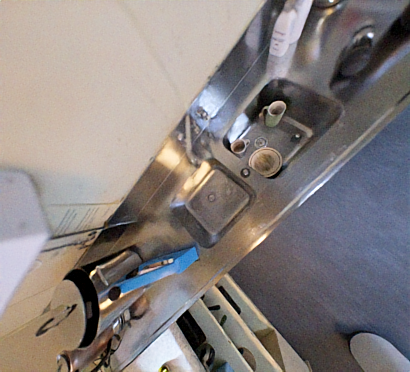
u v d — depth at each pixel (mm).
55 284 631
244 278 1292
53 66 211
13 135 230
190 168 622
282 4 447
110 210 546
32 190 253
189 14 292
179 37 308
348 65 398
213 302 1035
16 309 552
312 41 476
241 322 948
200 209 769
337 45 447
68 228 453
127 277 562
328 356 1021
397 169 967
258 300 1231
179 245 609
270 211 480
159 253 647
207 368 694
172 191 650
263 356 881
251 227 500
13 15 165
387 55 398
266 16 433
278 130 648
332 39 454
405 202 939
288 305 1142
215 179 750
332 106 458
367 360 845
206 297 1059
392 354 811
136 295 595
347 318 999
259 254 1261
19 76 196
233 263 508
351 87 423
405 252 919
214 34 361
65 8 186
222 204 723
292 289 1141
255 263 1267
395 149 980
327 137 436
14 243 186
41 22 180
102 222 562
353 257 1015
